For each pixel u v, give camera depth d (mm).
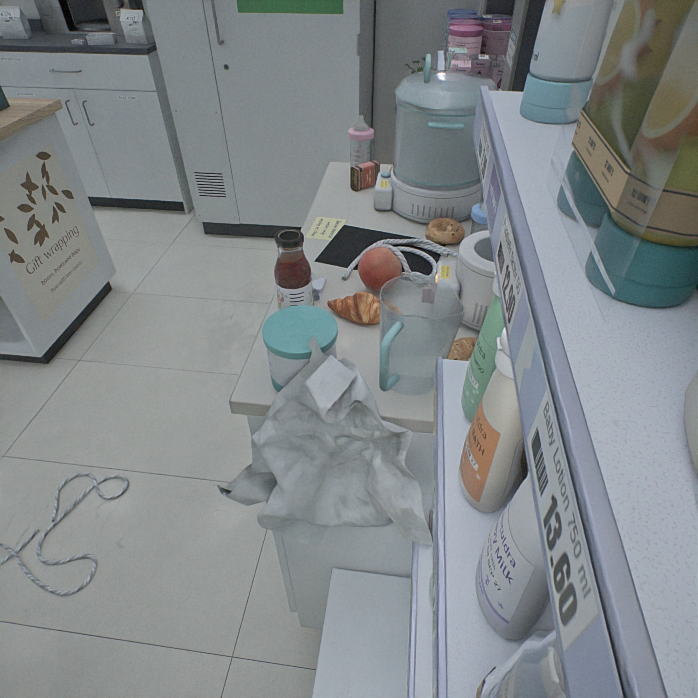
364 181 1233
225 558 1448
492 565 323
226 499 1594
